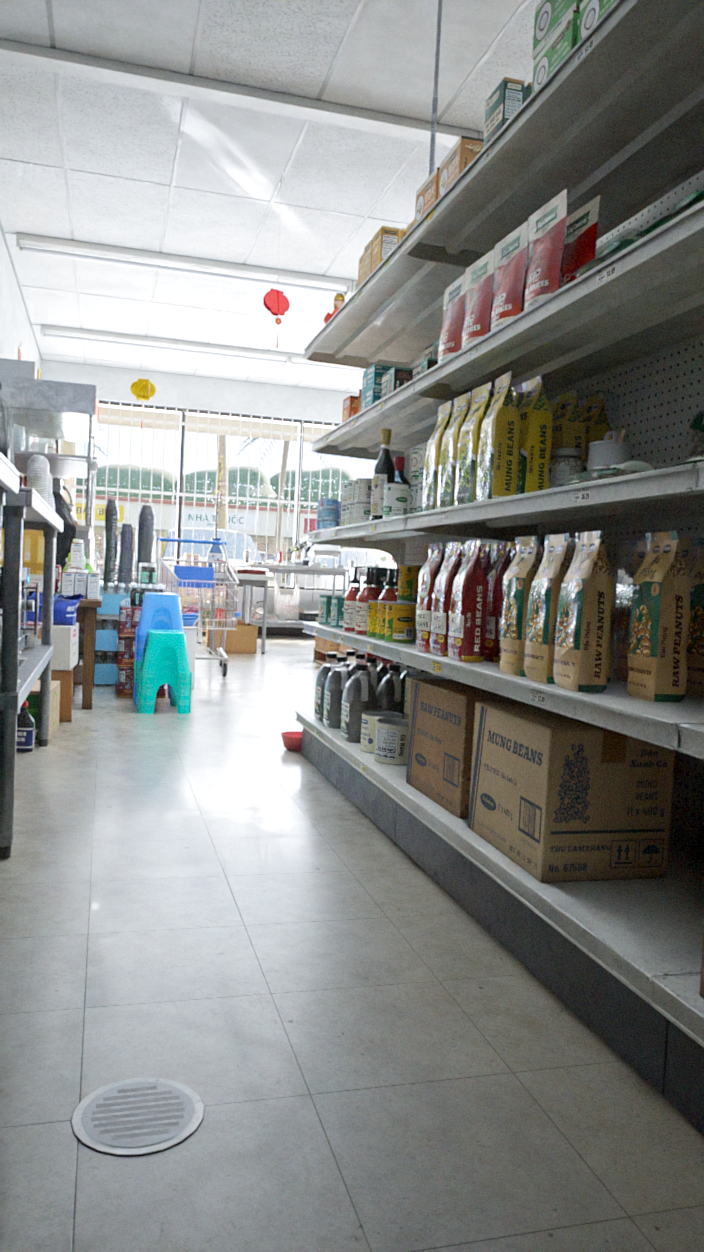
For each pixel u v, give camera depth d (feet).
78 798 9.060
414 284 8.630
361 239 20.030
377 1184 3.474
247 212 18.845
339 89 13.951
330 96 14.166
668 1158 3.722
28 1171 3.451
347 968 5.395
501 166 6.250
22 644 10.173
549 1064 4.415
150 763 10.872
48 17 12.472
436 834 7.030
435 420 9.408
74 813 8.501
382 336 10.720
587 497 4.893
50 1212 3.238
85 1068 4.180
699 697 5.134
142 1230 3.172
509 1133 3.840
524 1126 3.895
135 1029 4.557
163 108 14.780
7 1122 3.748
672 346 6.289
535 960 5.390
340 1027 4.679
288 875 7.028
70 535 17.610
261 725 14.038
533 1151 3.725
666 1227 3.315
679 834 6.151
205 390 34.862
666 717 4.220
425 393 7.805
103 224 19.886
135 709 15.032
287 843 7.873
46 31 12.812
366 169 16.605
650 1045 4.256
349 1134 3.779
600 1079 4.301
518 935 5.616
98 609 17.671
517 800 5.674
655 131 5.603
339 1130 3.803
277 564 35.467
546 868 5.320
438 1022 4.784
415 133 14.862
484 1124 3.896
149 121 15.226
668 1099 4.111
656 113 5.465
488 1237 3.220
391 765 8.541
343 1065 4.314
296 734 12.427
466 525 7.982
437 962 5.544
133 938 5.682
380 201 17.990
